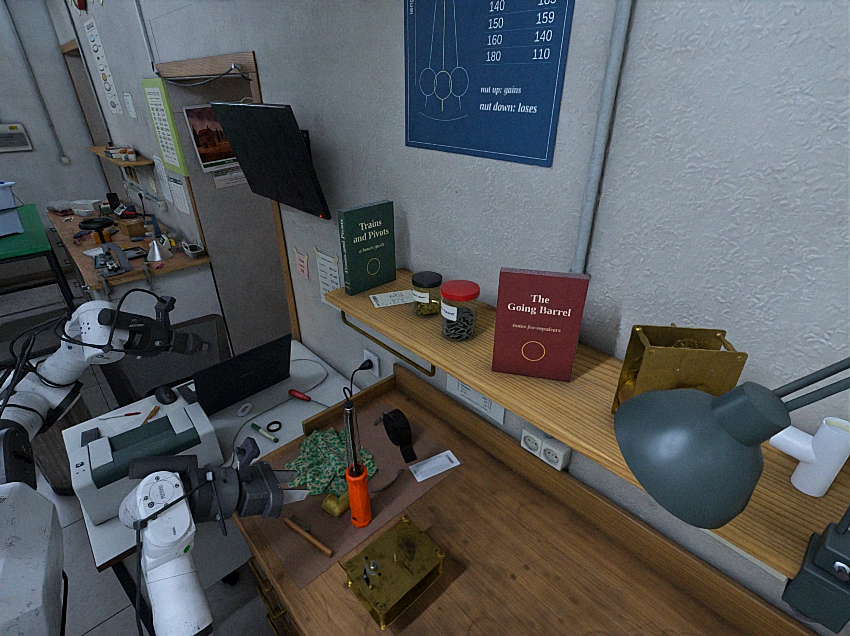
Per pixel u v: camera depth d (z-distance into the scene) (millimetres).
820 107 527
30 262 4549
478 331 933
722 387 579
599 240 791
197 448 1296
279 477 857
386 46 1023
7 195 2893
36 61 4079
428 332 931
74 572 1823
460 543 966
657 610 840
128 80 2778
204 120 2445
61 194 4530
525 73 788
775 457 613
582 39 700
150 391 1752
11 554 575
